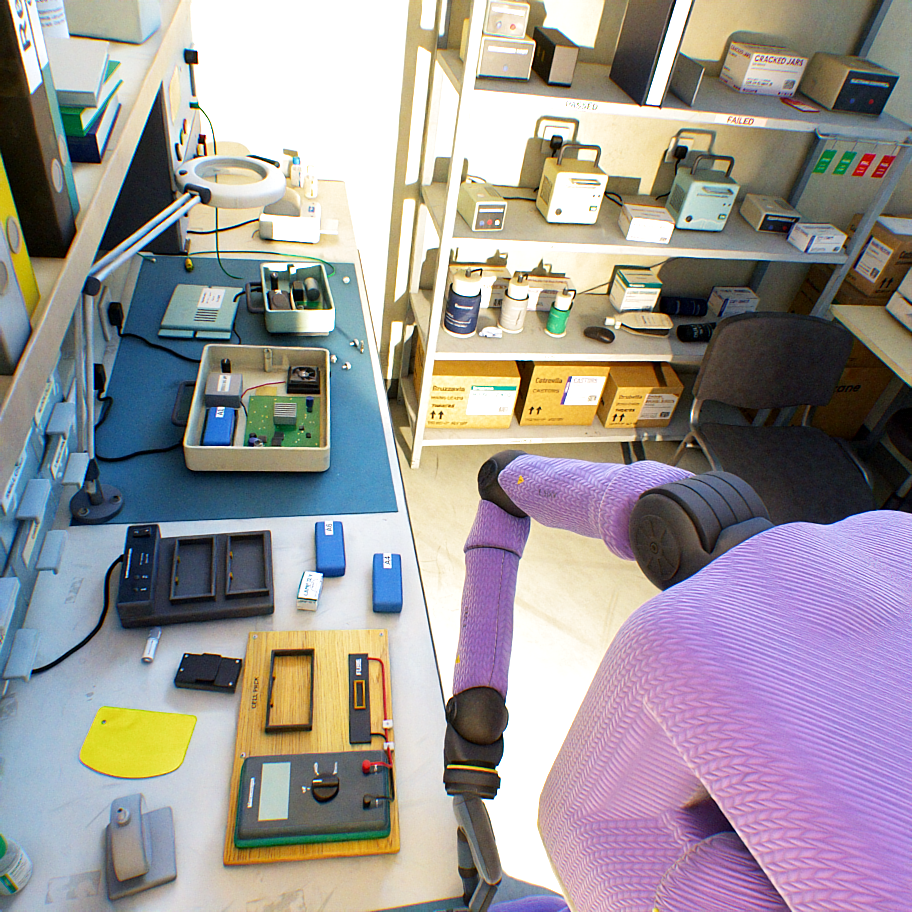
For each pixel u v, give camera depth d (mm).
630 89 1946
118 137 792
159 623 1003
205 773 873
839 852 412
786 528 579
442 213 2178
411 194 2391
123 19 1042
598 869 649
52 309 518
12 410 438
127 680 949
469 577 887
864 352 2789
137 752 879
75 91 690
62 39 808
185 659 963
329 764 850
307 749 895
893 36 2333
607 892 641
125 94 898
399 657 1031
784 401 2357
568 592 2315
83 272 601
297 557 1141
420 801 883
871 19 2256
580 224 2261
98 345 1417
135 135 831
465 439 2606
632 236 2218
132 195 1230
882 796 425
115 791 844
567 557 2428
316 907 784
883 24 2301
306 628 1045
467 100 1810
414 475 2628
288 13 1979
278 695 944
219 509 1191
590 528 754
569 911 1212
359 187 2342
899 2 2264
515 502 864
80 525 1130
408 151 2293
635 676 535
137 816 741
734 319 2183
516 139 2332
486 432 2652
